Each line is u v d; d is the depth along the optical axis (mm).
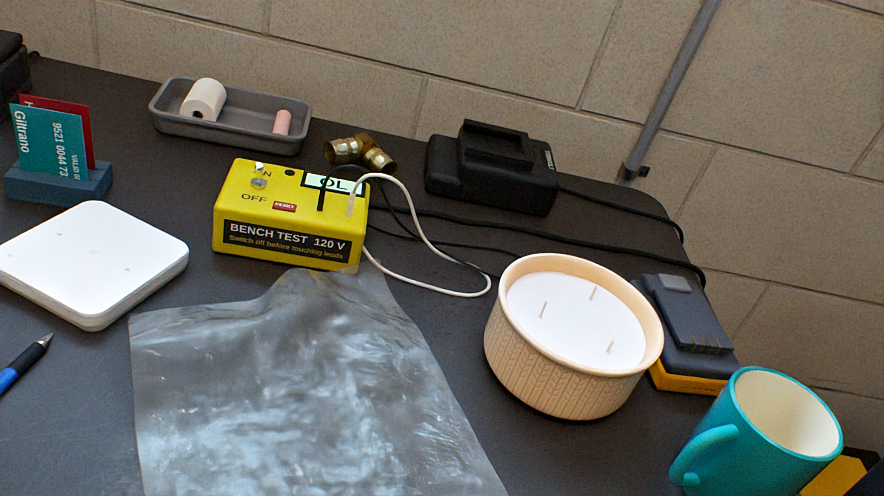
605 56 819
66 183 574
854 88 844
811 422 485
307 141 776
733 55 818
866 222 971
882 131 881
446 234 697
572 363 480
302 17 791
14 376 437
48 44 812
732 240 991
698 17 775
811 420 485
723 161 909
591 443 521
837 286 1046
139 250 537
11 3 782
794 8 783
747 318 1088
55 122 547
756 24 795
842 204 952
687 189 937
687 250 1003
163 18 792
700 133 883
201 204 636
